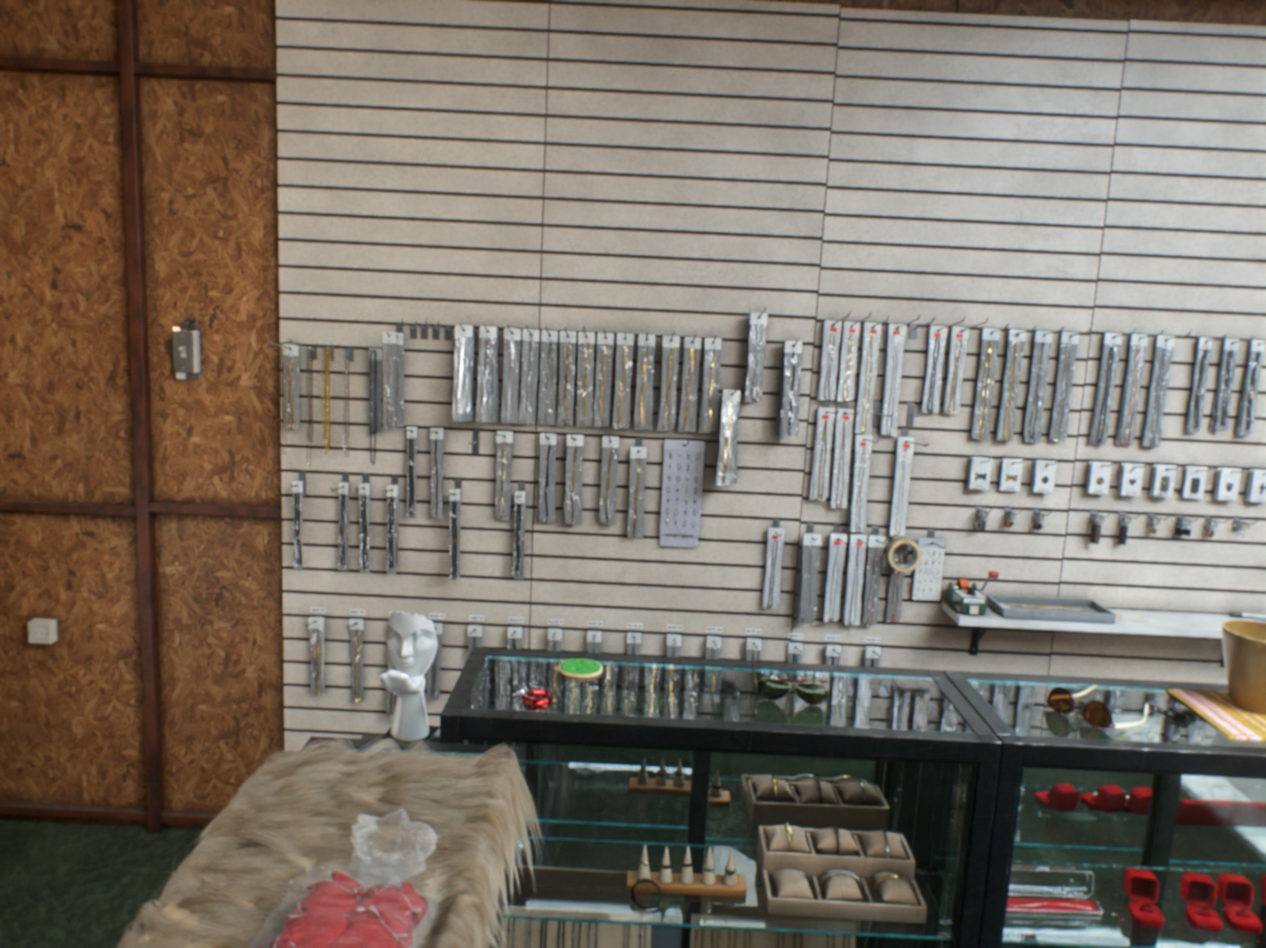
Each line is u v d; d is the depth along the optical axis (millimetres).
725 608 3110
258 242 2976
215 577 3152
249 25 2873
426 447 3034
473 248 2945
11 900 2869
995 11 2846
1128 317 2947
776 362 2980
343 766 1548
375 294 2958
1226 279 2925
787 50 2831
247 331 3020
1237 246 2909
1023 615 2928
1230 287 2941
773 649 3131
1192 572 3075
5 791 3282
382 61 2847
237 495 3106
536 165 2891
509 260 2938
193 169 2942
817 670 2023
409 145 2886
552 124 2872
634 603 3110
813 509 3054
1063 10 2844
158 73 2863
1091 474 2993
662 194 2901
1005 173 2882
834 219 2908
